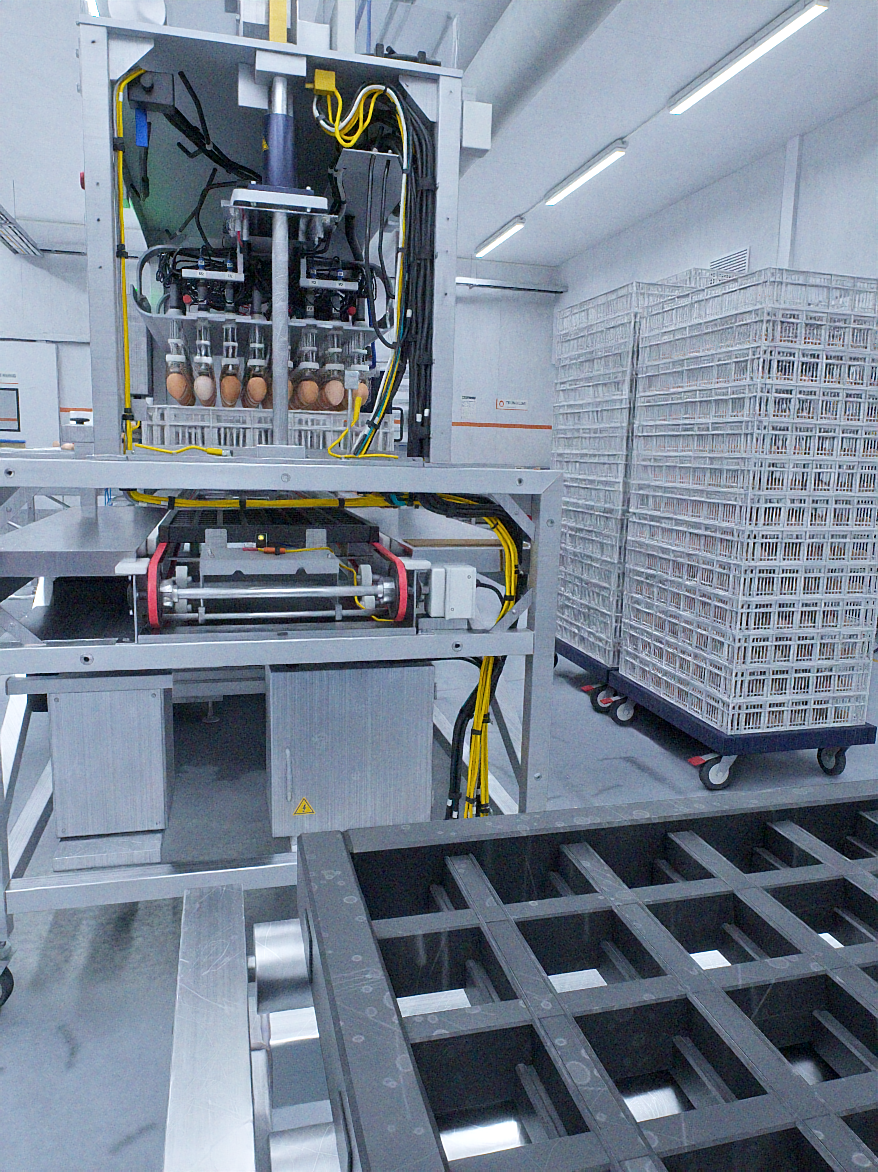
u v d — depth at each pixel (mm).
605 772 2969
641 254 8619
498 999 312
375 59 1498
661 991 296
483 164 7052
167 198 2358
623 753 3164
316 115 1524
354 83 1581
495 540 1944
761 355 2550
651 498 3232
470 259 10510
